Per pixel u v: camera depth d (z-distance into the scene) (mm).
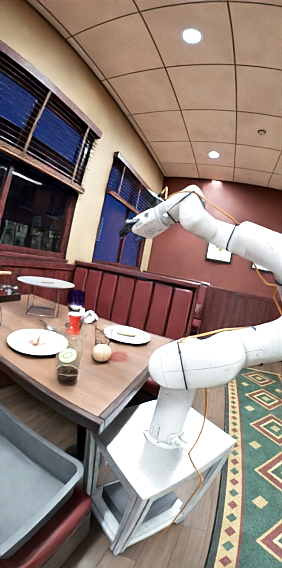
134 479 335
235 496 667
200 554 347
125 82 1397
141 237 730
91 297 1784
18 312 970
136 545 402
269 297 2973
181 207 526
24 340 667
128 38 851
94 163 1760
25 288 1380
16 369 490
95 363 655
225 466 904
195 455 428
